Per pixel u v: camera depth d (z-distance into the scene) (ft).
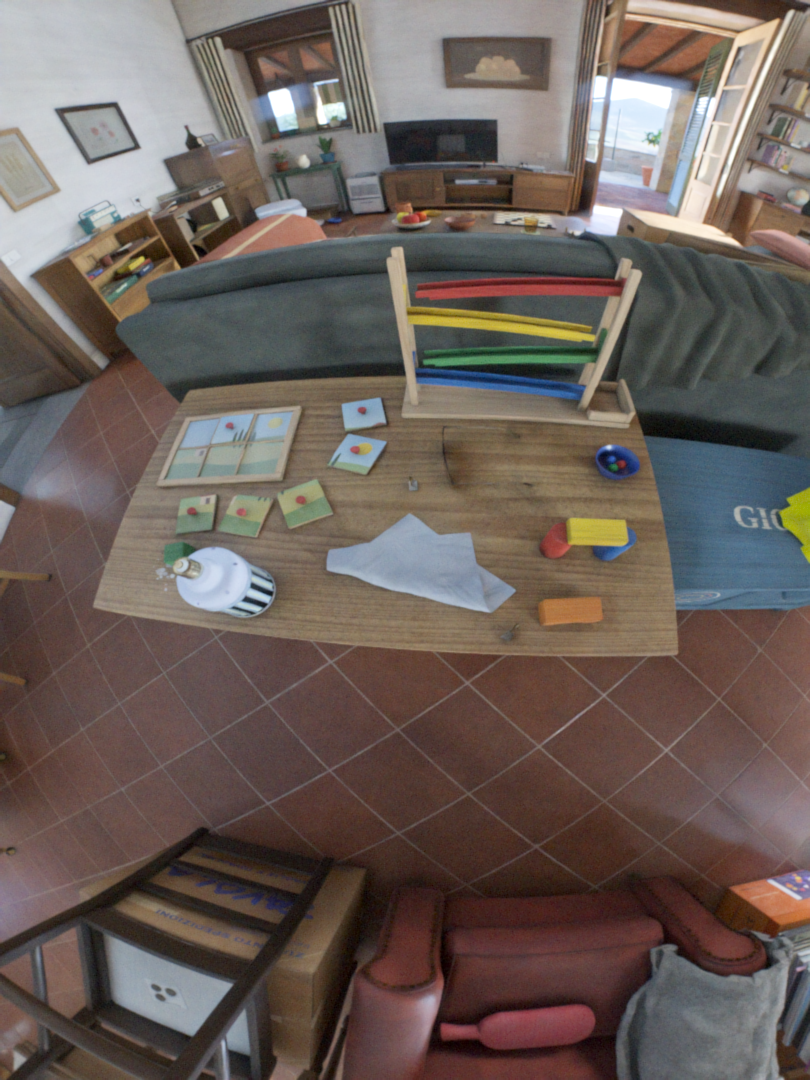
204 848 2.282
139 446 5.104
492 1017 0.828
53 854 2.474
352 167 7.729
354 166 7.689
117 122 2.744
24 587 4.256
